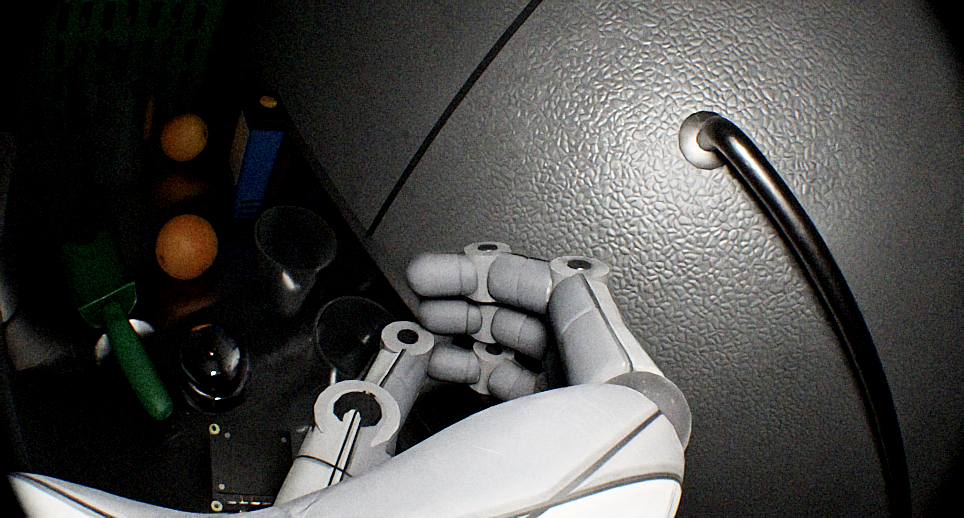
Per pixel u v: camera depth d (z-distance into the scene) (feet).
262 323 0.988
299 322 1.088
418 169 1.006
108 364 0.540
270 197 1.325
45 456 0.250
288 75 1.253
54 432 0.309
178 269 0.764
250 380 0.820
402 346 0.349
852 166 0.439
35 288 0.409
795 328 0.585
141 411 0.555
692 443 0.774
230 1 1.500
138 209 0.833
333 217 1.109
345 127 1.127
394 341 0.352
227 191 1.084
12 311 0.302
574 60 0.703
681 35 0.566
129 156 0.879
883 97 0.343
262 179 1.038
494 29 0.772
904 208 0.374
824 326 0.542
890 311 0.430
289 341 1.019
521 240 0.896
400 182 1.051
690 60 0.575
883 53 0.304
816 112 0.458
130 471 0.440
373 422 0.243
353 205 1.195
